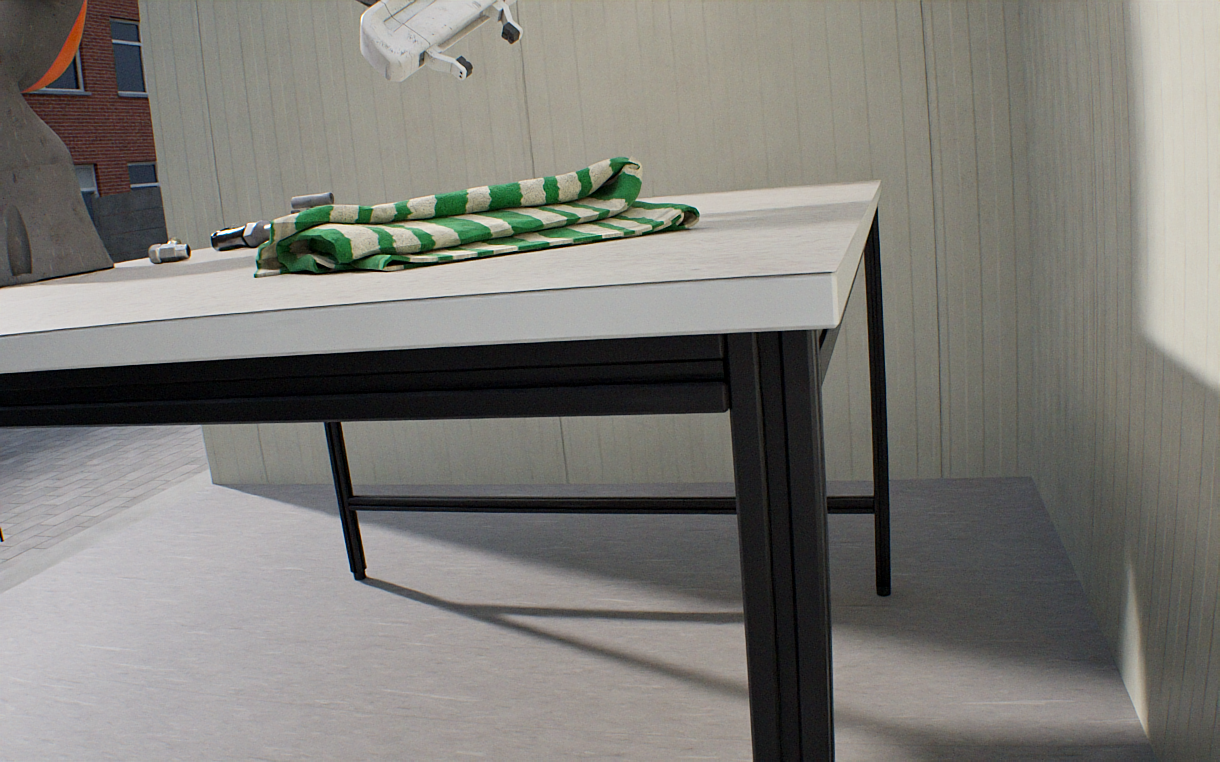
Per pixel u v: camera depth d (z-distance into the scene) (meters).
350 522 2.229
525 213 0.593
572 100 2.596
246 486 3.155
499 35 2.600
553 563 2.274
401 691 1.719
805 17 2.394
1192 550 1.139
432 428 2.948
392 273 0.483
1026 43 2.198
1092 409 1.733
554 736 1.535
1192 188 1.084
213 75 2.847
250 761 1.508
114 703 1.718
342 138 2.790
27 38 1.133
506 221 0.572
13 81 1.132
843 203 0.817
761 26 2.427
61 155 1.202
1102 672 1.532
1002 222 2.398
